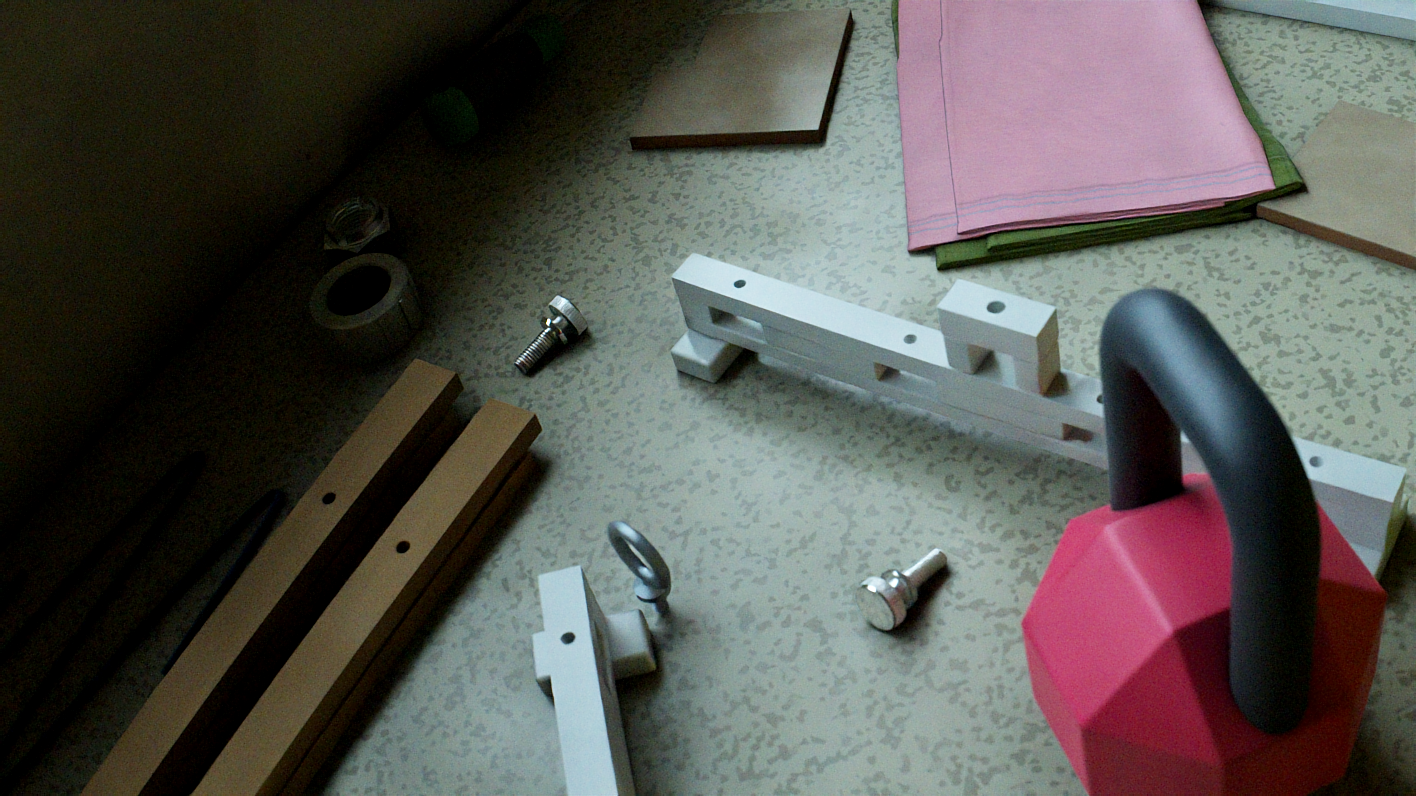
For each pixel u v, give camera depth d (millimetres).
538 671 498
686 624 530
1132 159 713
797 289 606
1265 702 405
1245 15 823
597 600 537
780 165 734
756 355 636
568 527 563
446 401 596
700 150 745
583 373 628
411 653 514
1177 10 798
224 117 657
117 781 436
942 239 683
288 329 648
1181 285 665
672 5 849
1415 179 703
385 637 506
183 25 619
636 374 627
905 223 699
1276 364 628
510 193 722
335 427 601
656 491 578
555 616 482
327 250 666
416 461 578
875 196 714
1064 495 577
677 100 764
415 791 469
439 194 723
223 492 570
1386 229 677
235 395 614
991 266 676
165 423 600
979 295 556
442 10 802
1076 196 694
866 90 779
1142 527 440
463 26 822
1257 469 363
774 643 525
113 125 588
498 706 499
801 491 579
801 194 717
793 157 738
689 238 694
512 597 536
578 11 830
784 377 626
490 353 637
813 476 585
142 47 597
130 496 565
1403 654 519
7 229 535
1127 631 422
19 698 479
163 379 621
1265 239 686
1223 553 432
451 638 520
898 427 605
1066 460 591
